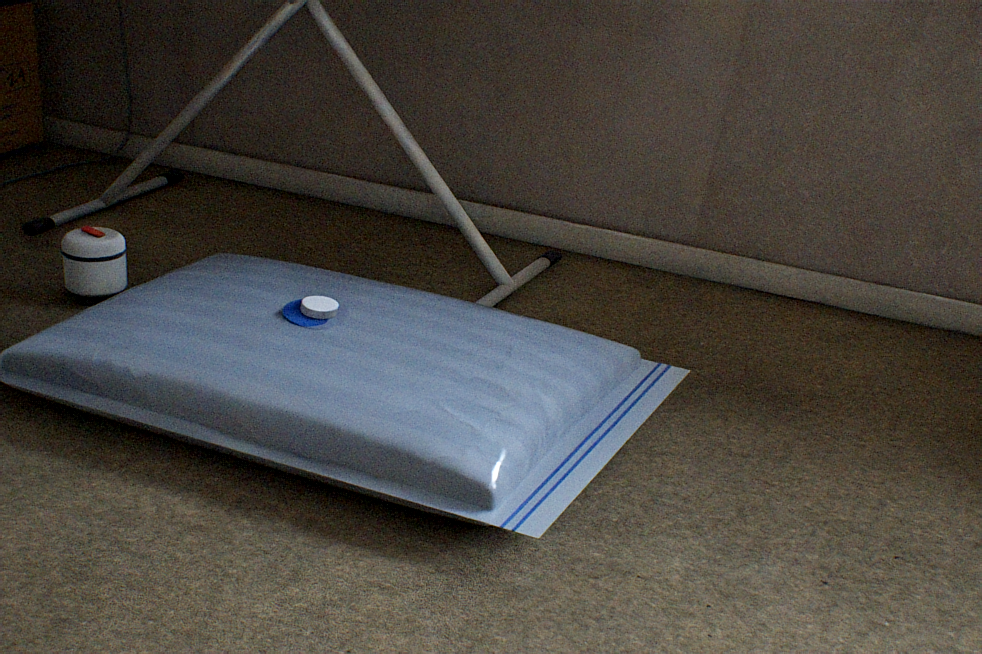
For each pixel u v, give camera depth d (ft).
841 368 5.829
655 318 6.214
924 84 5.807
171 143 7.754
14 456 4.693
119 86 7.750
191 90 7.540
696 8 6.067
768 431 5.235
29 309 5.858
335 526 4.410
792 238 6.435
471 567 4.241
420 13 6.678
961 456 5.145
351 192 7.374
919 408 5.511
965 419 5.444
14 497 4.448
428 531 4.418
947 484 4.935
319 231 7.009
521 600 4.094
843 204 6.239
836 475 4.944
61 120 8.039
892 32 5.754
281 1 6.990
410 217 7.292
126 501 4.470
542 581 4.195
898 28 5.735
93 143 8.010
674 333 6.066
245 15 7.130
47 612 3.890
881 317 6.403
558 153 6.745
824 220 6.319
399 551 4.298
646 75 6.333
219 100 7.491
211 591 4.036
